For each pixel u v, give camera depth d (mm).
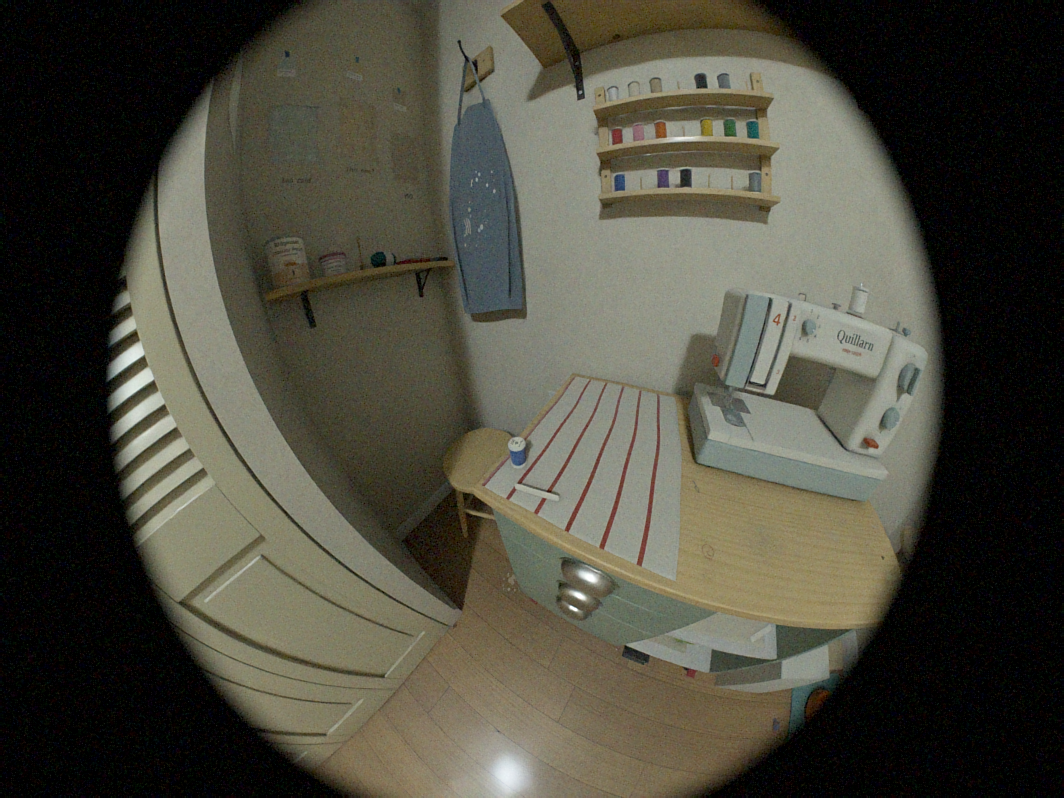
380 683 270
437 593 558
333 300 507
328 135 314
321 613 197
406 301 740
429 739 202
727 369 240
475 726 262
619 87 260
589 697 328
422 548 824
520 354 774
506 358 823
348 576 254
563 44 203
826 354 136
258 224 260
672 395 478
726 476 252
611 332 553
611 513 248
